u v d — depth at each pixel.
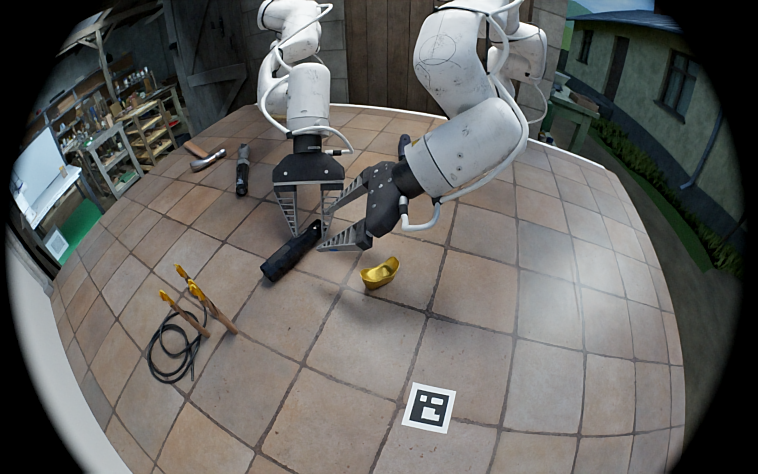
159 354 0.309
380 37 1.167
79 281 0.385
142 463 0.174
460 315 0.375
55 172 1.265
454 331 0.358
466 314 0.376
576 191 0.603
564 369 0.298
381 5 1.014
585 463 0.190
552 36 0.838
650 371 0.253
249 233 0.495
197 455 0.215
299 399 0.292
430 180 0.280
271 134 0.820
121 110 2.450
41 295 0.276
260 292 0.403
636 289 0.376
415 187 0.304
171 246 0.472
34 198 0.997
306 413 0.280
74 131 2.540
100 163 1.607
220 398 0.280
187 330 0.346
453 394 0.296
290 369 0.320
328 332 0.360
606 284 0.393
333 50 1.313
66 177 1.113
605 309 0.357
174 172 0.702
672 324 0.299
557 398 0.271
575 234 0.488
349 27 1.158
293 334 0.356
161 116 2.035
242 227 0.507
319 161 0.414
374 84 1.405
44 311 0.251
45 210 0.832
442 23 0.210
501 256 0.450
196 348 0.321
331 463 0.237
